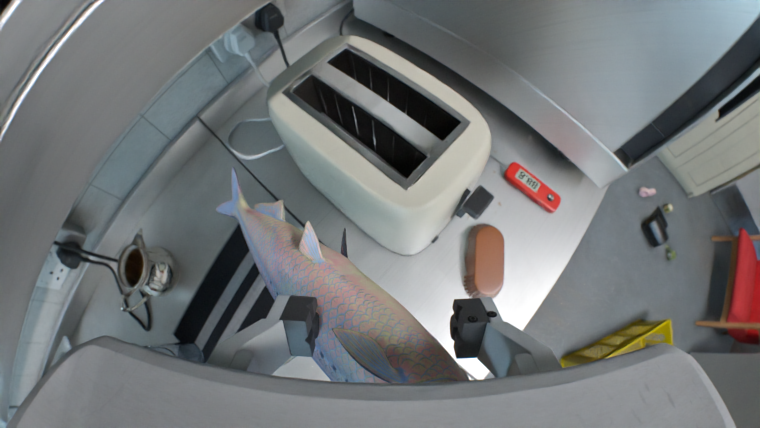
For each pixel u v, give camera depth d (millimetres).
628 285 1268
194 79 405
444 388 61
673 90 199
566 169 478
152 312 434
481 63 417
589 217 455
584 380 56
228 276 445
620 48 223
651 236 1264
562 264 437
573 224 453
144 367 57
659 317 1206
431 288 436
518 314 421
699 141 1049
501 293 431
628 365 57
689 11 117
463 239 453
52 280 312
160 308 436
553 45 295
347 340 104
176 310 435
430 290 436
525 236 451
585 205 460
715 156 986
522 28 308
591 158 389
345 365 106
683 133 221
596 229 1352
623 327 1215
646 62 207
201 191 487
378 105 295
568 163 480
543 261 440
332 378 116
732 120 739
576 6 225
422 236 330
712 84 151
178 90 393
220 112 492
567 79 320
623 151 350
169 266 404
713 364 827
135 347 63
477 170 295
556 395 54
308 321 99
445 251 449
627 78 244
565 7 237
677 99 208
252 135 510
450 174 276
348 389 61
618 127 307
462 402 56
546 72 338
